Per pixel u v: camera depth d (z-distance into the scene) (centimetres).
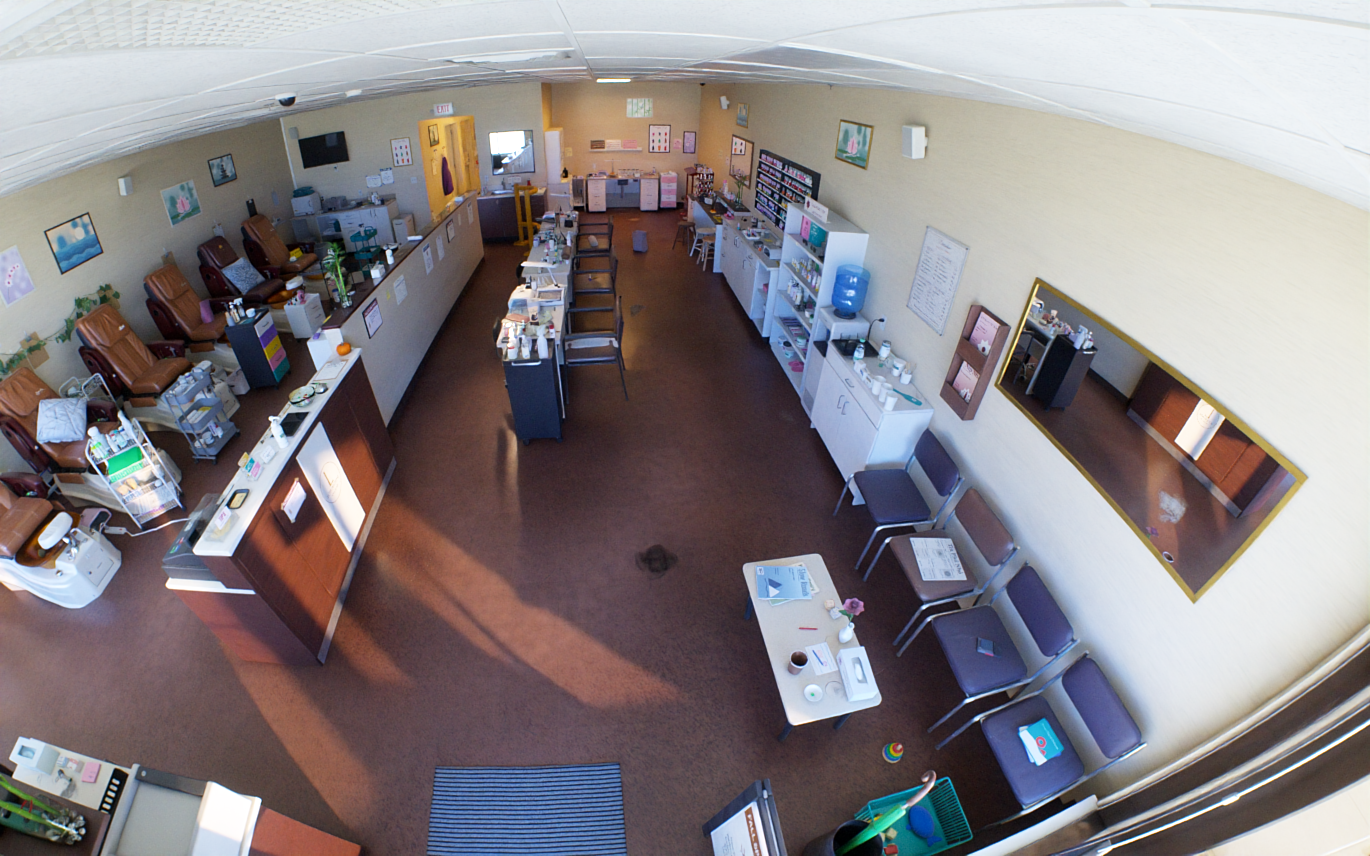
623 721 224.4
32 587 200.7
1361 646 59.8
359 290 360.1
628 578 296.5
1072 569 192.7
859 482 306.8
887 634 265.4
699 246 829.4
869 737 216.4
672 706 232.0
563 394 453.8
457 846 167.1
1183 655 129.9
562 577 294.4
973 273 255.9
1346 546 75.8
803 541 323.6
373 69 158.2
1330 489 82.3
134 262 404.0
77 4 19.8
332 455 266.8
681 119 958.3
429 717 215.6
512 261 752.2
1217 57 31.3
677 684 242.0
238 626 199.3
